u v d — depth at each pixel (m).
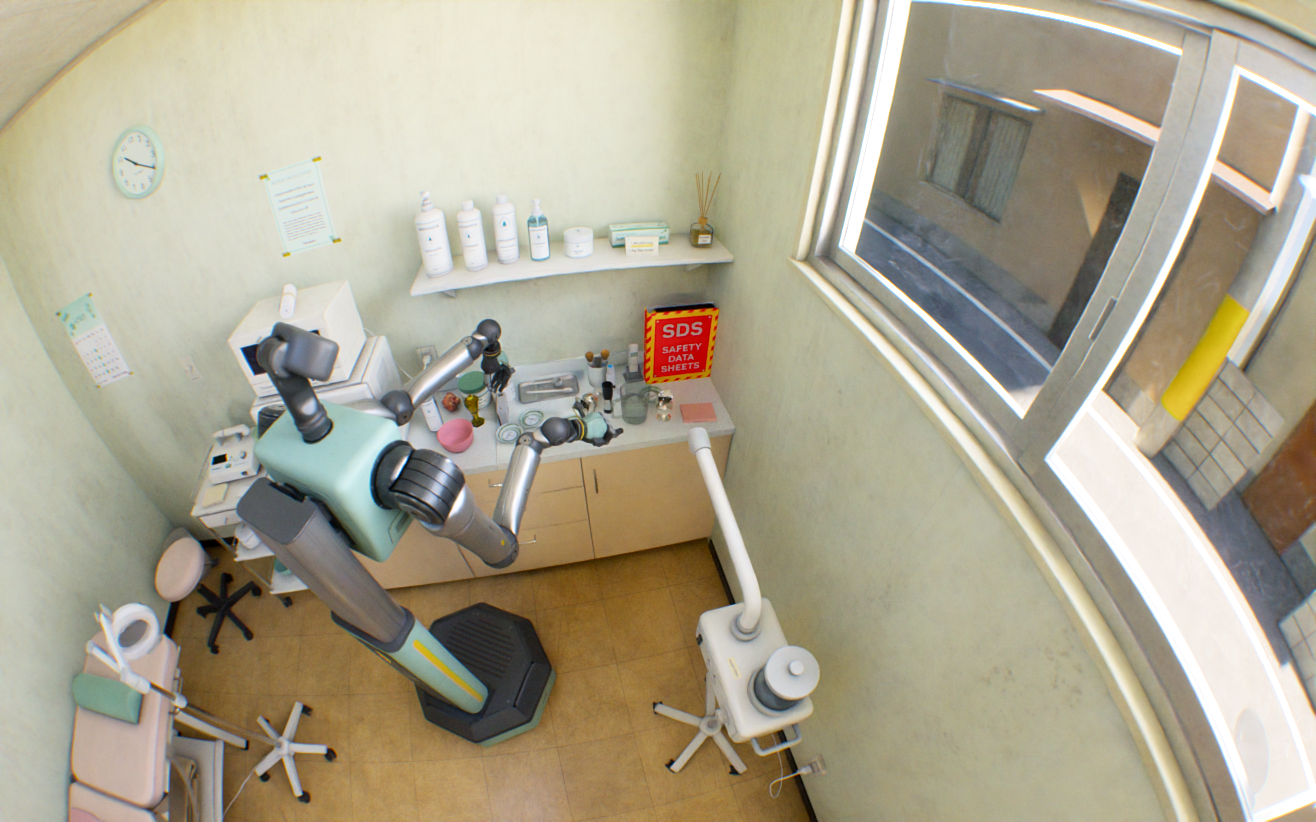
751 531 1.645
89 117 0.395
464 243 1.193
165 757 0.687
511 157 1.187
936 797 0.714
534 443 1.160
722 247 1.460
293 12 0.621
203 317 1.096
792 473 1.271
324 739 1.329
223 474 1.236
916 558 0.797
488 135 1.117
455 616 1.596
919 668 0.795
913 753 0.804
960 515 0.677
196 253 0.944
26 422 0.607
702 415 1.653
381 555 0.786
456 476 0.745
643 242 1.348
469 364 1.255
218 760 0.969
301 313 1.003
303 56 0.730
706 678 1.686
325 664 1.561
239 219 0.958
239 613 1.607
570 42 0.987
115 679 0.720
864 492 0.947
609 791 1.406
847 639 1.069
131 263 0.813
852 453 0.974
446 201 1.216
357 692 1.512
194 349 1.149
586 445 1.536
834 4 0.650
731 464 1.753
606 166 1.295
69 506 0.849
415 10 0.777
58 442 0.810
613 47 1.028
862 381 0.900
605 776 1.446
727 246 1.452
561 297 1.583
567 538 1.863
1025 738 0.516
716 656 0.958
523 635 1.586
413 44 0.847
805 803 1.377
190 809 0.735
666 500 1.856
